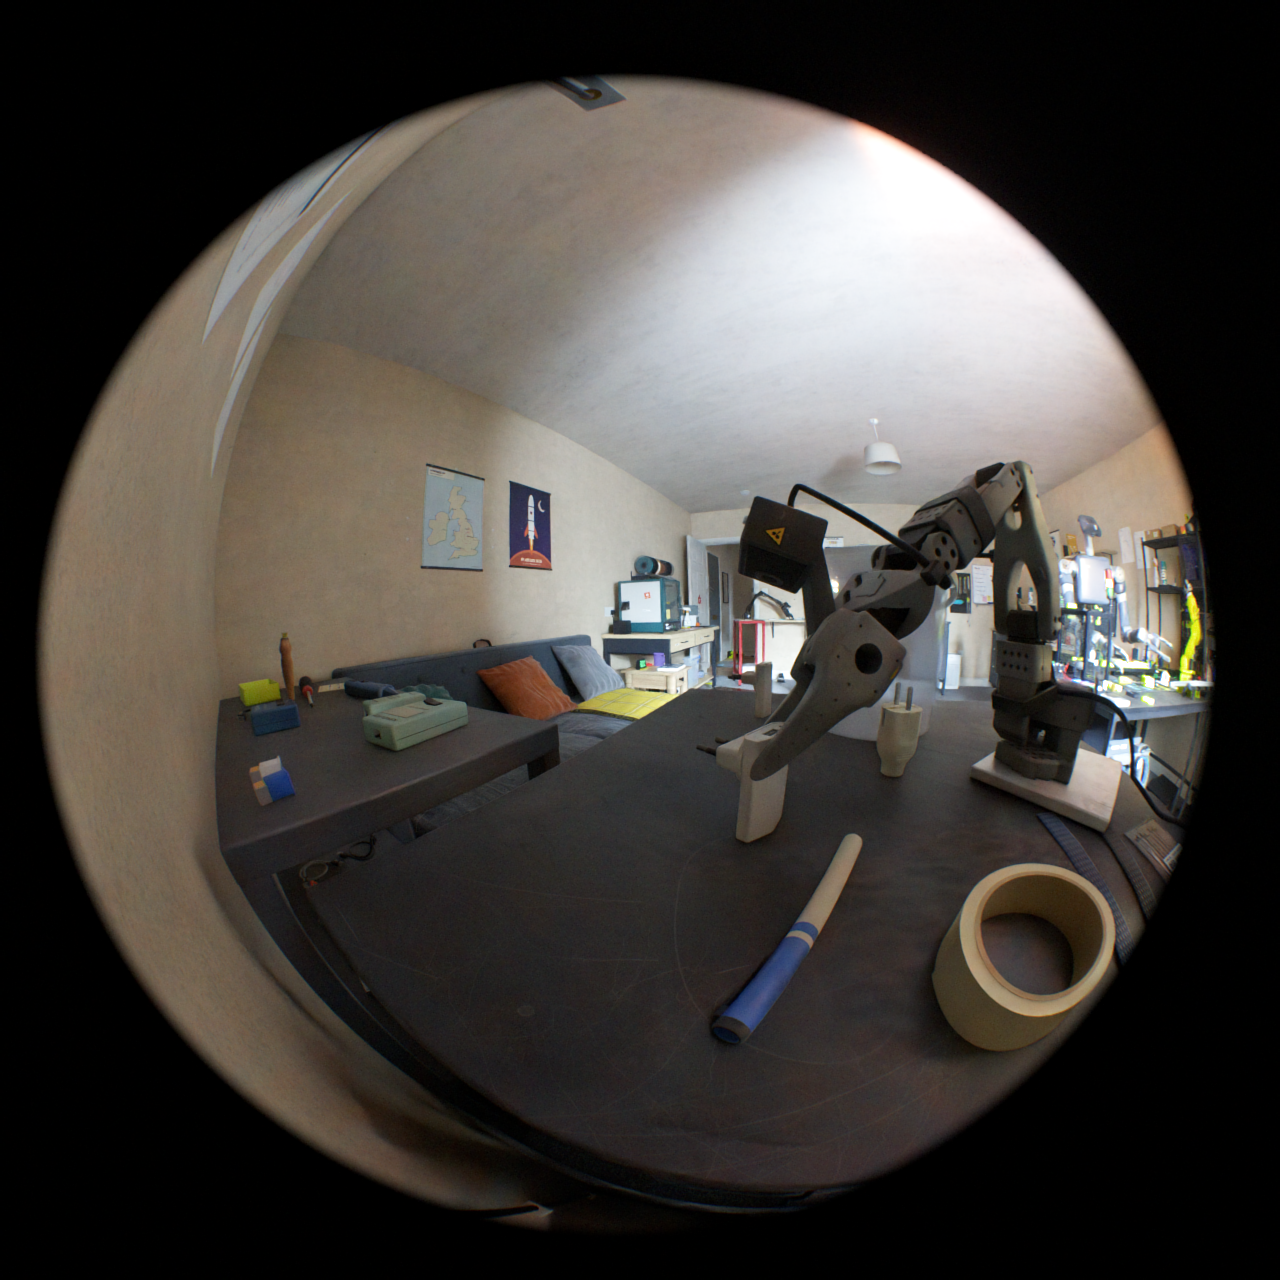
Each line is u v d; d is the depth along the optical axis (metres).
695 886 0.158
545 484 2.495
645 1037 0.074
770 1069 0.053
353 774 0.235
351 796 0.200
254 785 0.158
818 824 0.198
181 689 0.169
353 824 0.189
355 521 1.330
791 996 0.083
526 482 2.323
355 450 1.246
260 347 0.331
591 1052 0.068
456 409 1.716
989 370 0.848
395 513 1.517
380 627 1.512
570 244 0.740
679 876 0.167
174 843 0.059
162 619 0.116
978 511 0.138
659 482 3.879
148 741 0.065
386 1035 0.148
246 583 0.898
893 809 0.194
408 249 0.547
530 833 0.210
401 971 0.090
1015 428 1.214
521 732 0.361
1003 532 0.174
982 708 0.356
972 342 0.726
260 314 0.138
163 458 0.060
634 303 1.146
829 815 0.206
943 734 0.301
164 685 0.113
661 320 1.275
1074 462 1.032
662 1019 0.082
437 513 1.738
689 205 0.521
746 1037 0.065
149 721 0.072
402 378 1.349
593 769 0.311
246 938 0.095
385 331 1.002
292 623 1.111
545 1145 0.193
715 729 0.406
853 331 1.087
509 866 0.175
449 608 1.877
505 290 0.967
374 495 1.394
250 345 0.194
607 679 2.410
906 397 1.519
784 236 0.598
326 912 0.107
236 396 0.304
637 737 0.392
